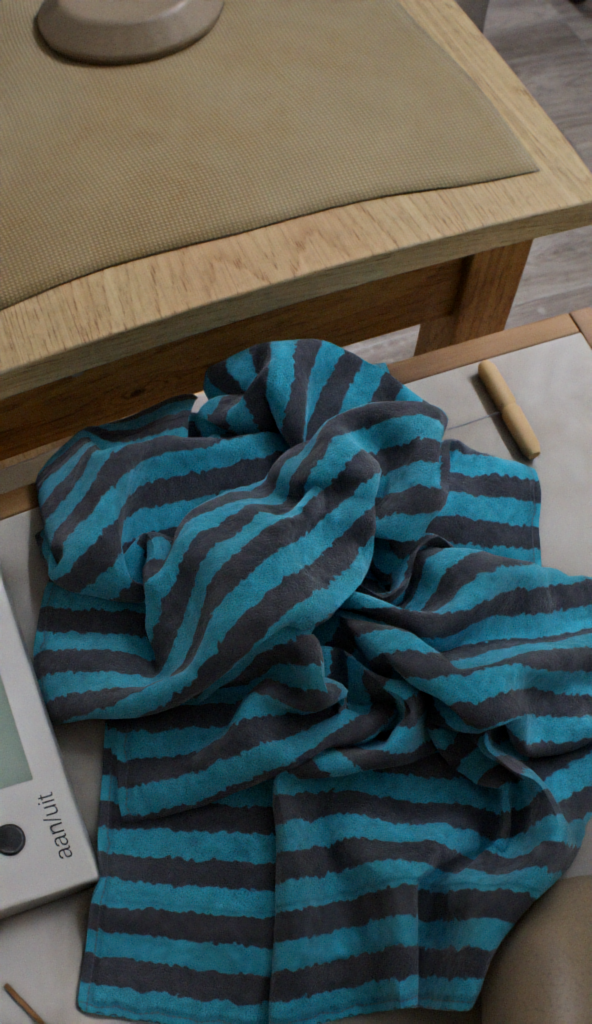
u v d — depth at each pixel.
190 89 0.561
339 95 0.556
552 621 0.527
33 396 0.580
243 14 0.584
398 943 0.454
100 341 0.507
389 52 0.568
